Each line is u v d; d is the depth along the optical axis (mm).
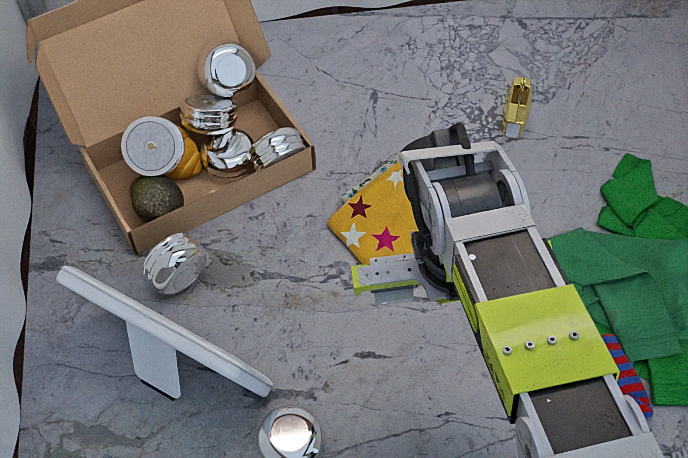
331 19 1383
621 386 1030
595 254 1119
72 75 1150
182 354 1070
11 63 1217
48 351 1074
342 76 1317
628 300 1091
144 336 966
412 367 1059
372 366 1060
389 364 1061
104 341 1080
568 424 537
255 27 1208
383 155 1235
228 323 1093
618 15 1383
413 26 1373
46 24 1104
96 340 1081
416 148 758
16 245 1134
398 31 1368
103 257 1146
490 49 1345
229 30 1220
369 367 1059
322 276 1129
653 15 1383
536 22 1376
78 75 1153
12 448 1001
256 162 1159
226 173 1187
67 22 1122
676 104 1282
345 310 1102
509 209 660
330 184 1208
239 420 1024
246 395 1041
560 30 1366
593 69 1321
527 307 596
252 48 1226
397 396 1039
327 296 1113
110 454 1003
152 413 1029
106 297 941
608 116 1271
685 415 1023
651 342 1057
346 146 1244
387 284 841
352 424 1020
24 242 1549
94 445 1009
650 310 1077
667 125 1261
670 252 1100
